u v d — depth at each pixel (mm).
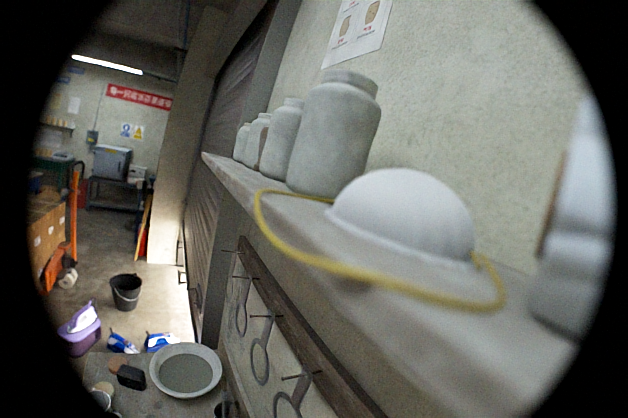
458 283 106
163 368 683
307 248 122
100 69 3193
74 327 1150
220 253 907
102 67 3202
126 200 3717
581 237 53
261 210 183
